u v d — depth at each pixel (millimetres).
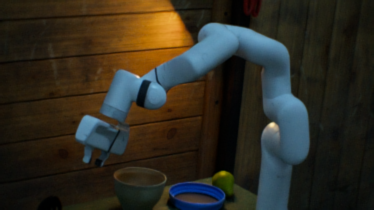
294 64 3697
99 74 3258
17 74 3065
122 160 3421
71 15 3126
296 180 3888
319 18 3710
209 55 2700
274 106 2814
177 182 3612
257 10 3462
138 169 3051
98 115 3303
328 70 3822
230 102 3544
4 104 3073
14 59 3043
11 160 3140
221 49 2708
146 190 2909
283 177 2917
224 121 3583
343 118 3958
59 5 3088
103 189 3406
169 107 3486
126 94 2642
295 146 2814
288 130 2793
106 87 3291
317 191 3986
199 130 3606
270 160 2917
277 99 2821
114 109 2639
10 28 3004
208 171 3665
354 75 3927
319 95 3831
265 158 2923
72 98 3218
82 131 2591
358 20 3849
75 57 3184
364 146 4100
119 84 2641
